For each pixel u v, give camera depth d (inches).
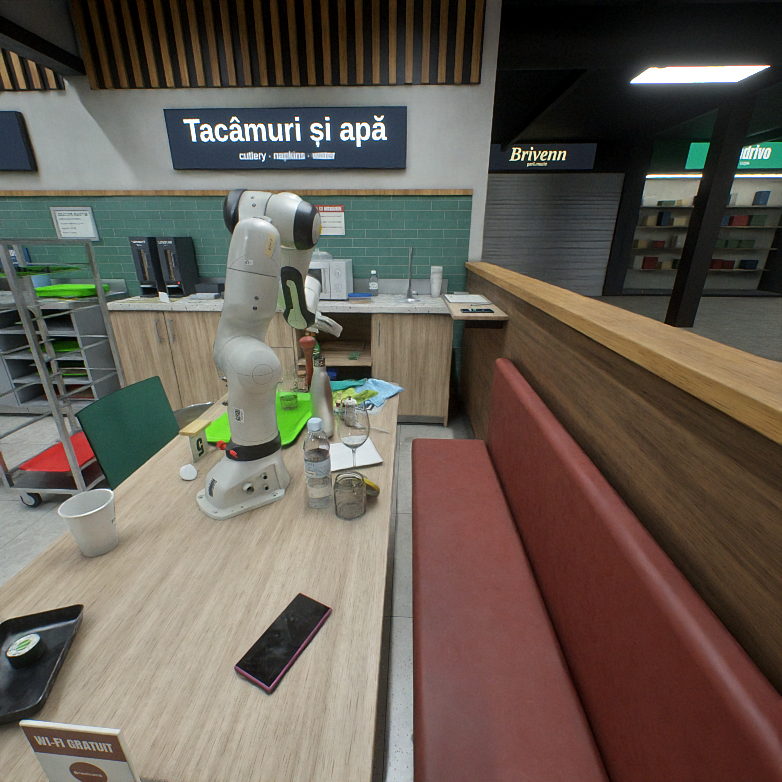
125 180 118.77
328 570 29.97
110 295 123.07
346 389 64.08
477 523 51.87
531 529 46.38
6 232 125.63
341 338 132.01
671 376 25.83
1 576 65.75
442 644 36.48
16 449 104.72
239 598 27.64
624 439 32.68
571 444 39.35
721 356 26.33
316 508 36.79
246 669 22.74
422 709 31.55
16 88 111.36
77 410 122.73
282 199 34.34
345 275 109.50
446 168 113.57
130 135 114.41
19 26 90.66
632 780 25.31
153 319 109.07
